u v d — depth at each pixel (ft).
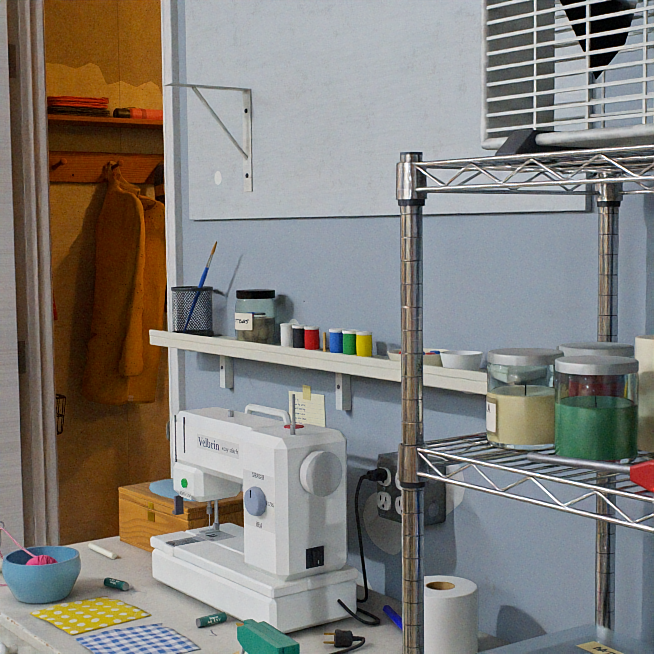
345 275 6.679
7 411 10.504
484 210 5.701
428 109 5.979
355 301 6.619
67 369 14.160
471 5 5.690
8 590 6.670
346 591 6.047
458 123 5.810
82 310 14.228
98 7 14.112
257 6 7.153
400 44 6.122
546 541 5.558
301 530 5.854
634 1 3.814
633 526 3.511
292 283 7.101
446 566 6.135
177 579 6.529
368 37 6.327
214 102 7.610
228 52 7.442
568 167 4.358
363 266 6.543
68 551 6.686
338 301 6.745
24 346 10.705
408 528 4.337
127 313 13.786
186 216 8.062
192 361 8.112
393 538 6.470
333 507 5.964
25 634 6.008
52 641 5.833
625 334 5.114
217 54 7.547
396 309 6.337
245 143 7.330
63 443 14.188
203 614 6.220
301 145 6.873
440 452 4.187
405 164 4.212
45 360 10.835
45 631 5.980
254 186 7.294
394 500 6.106
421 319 4.284
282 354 6.591
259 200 7.258
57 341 14.062
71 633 5.923
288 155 6.984
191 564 6.430
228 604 6.107
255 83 7.219
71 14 13.916
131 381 14.311
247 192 7.361
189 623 6.080
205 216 7.781
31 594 6.373
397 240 6.297
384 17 6.212
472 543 5.967
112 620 6.103
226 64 7.469
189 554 6.409
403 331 4.285
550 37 4.446
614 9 3.909
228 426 6.274
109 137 14.299
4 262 10.404
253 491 5.869
